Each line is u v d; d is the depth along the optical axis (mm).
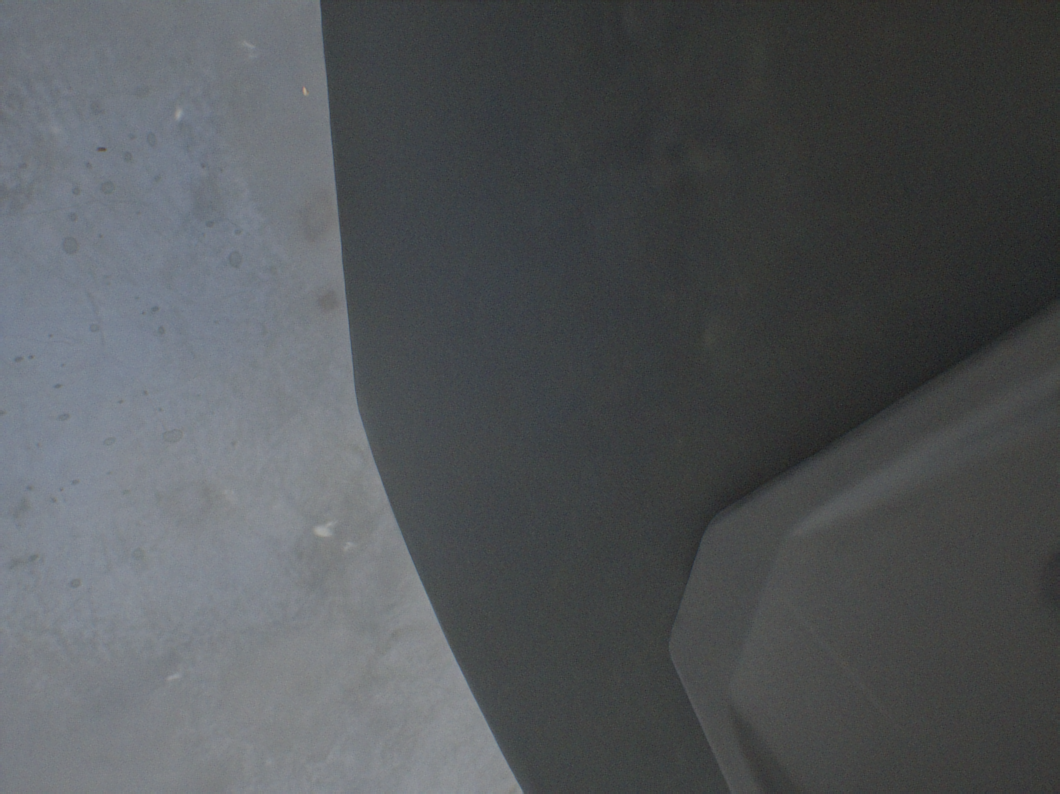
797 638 50
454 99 100
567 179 78
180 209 165
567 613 95
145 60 153
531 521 100
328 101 170
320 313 188
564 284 82
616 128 69
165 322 169
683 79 60
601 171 72
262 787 215
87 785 187
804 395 55
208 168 166
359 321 171
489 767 263
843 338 52
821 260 52
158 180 161
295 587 204
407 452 147
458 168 103
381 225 142
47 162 149
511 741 120
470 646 130
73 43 146
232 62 162
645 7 62
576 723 98
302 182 177
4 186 146
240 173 169
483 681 127
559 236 81
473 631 127
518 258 91
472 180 99
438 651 237
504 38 85
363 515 210
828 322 52
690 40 58
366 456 205
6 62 141
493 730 127
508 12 83
